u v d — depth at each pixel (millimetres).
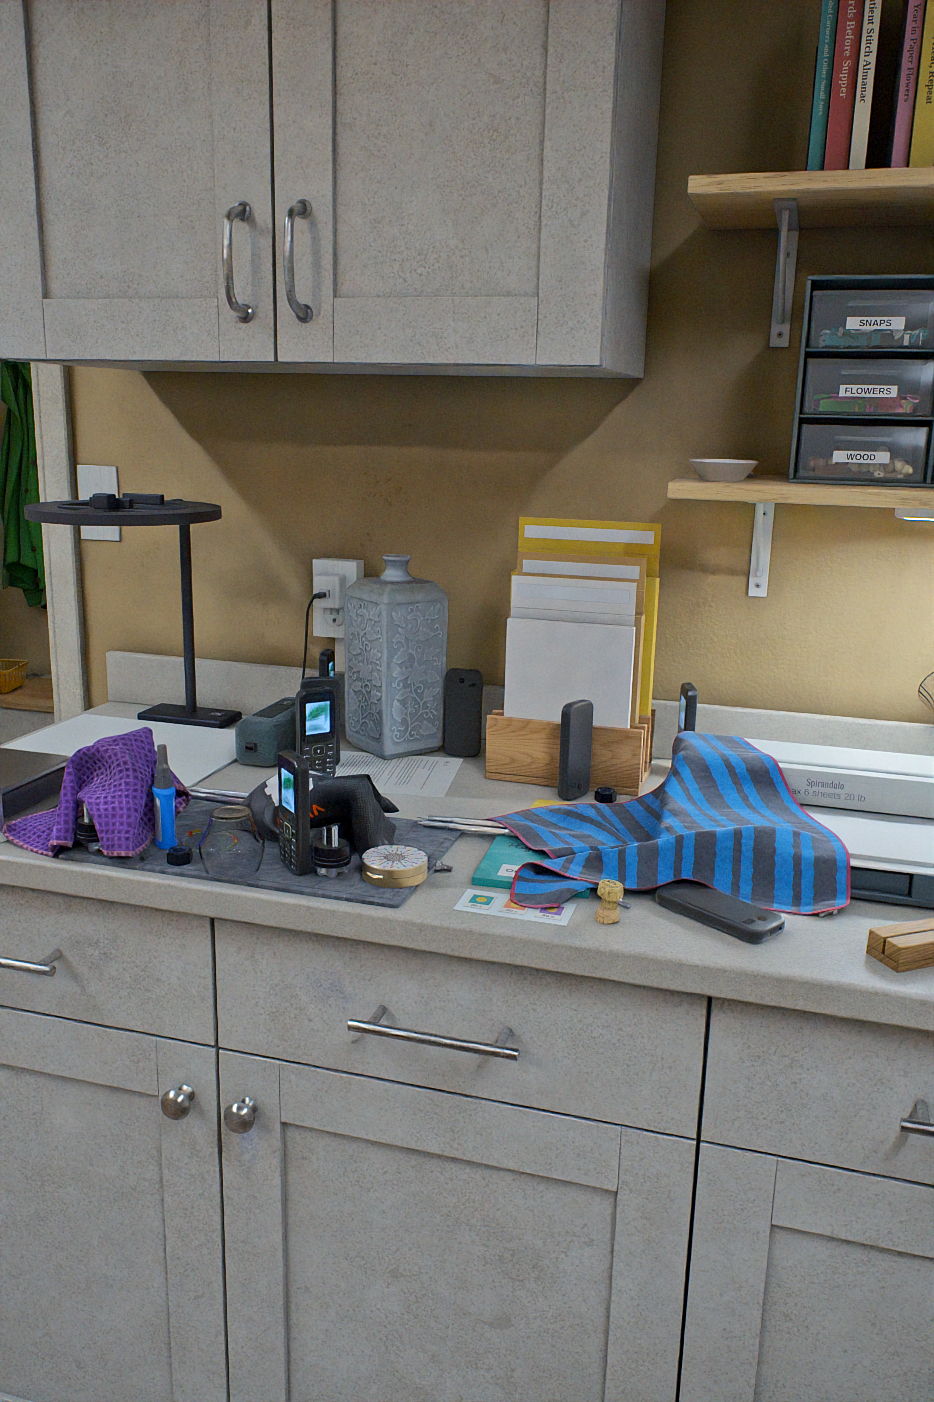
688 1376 1129
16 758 1398
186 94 1288
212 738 1623
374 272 1273
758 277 1448
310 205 1266
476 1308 1193
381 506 1661
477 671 1545
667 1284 1112
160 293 1351
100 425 1762
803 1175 1045
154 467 1752
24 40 1320
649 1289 1119
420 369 1394
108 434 1761
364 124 1239
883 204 1255
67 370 1754
